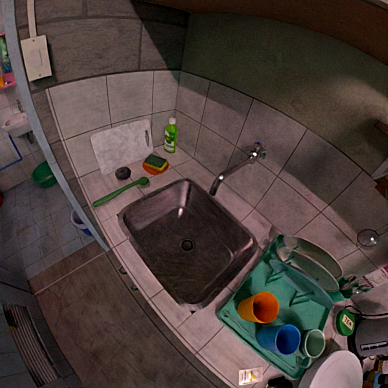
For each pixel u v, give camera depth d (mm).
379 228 311
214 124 641
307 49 281
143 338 833
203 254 681
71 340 691
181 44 532
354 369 206
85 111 475
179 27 466
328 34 215
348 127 307
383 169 267
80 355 644
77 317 808
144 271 448
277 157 507
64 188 605
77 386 455
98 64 399
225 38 418
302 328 370
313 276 430
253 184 636
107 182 643
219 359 312
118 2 279
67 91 383
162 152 835
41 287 849
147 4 332
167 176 725
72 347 661
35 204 1277
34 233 1096
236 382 268
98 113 517
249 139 557
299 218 534
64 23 236
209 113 631
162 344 829
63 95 381
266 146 519
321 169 408
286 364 291
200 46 498
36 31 198
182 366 745
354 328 329
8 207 1156
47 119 395
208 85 564
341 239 427
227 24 382
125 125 629
